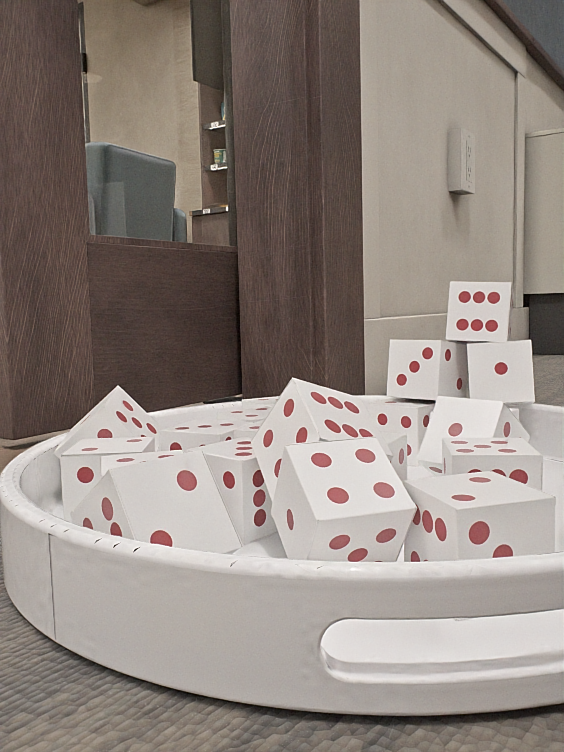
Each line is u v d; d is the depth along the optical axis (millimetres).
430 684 243
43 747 239
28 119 741
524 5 1728
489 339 576
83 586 286
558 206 1719
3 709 262
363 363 1029
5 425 745
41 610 312
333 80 928
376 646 279
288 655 248
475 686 244
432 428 482
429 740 237
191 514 310
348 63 960
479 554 298
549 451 590
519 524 303
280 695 250
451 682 243
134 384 884
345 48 952
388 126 1107
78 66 799
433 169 1268
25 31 734
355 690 245
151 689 273
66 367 793
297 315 947
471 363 573
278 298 963
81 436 473
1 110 714
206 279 993
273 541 405
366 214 1038
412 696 244
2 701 267
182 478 317
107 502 302
